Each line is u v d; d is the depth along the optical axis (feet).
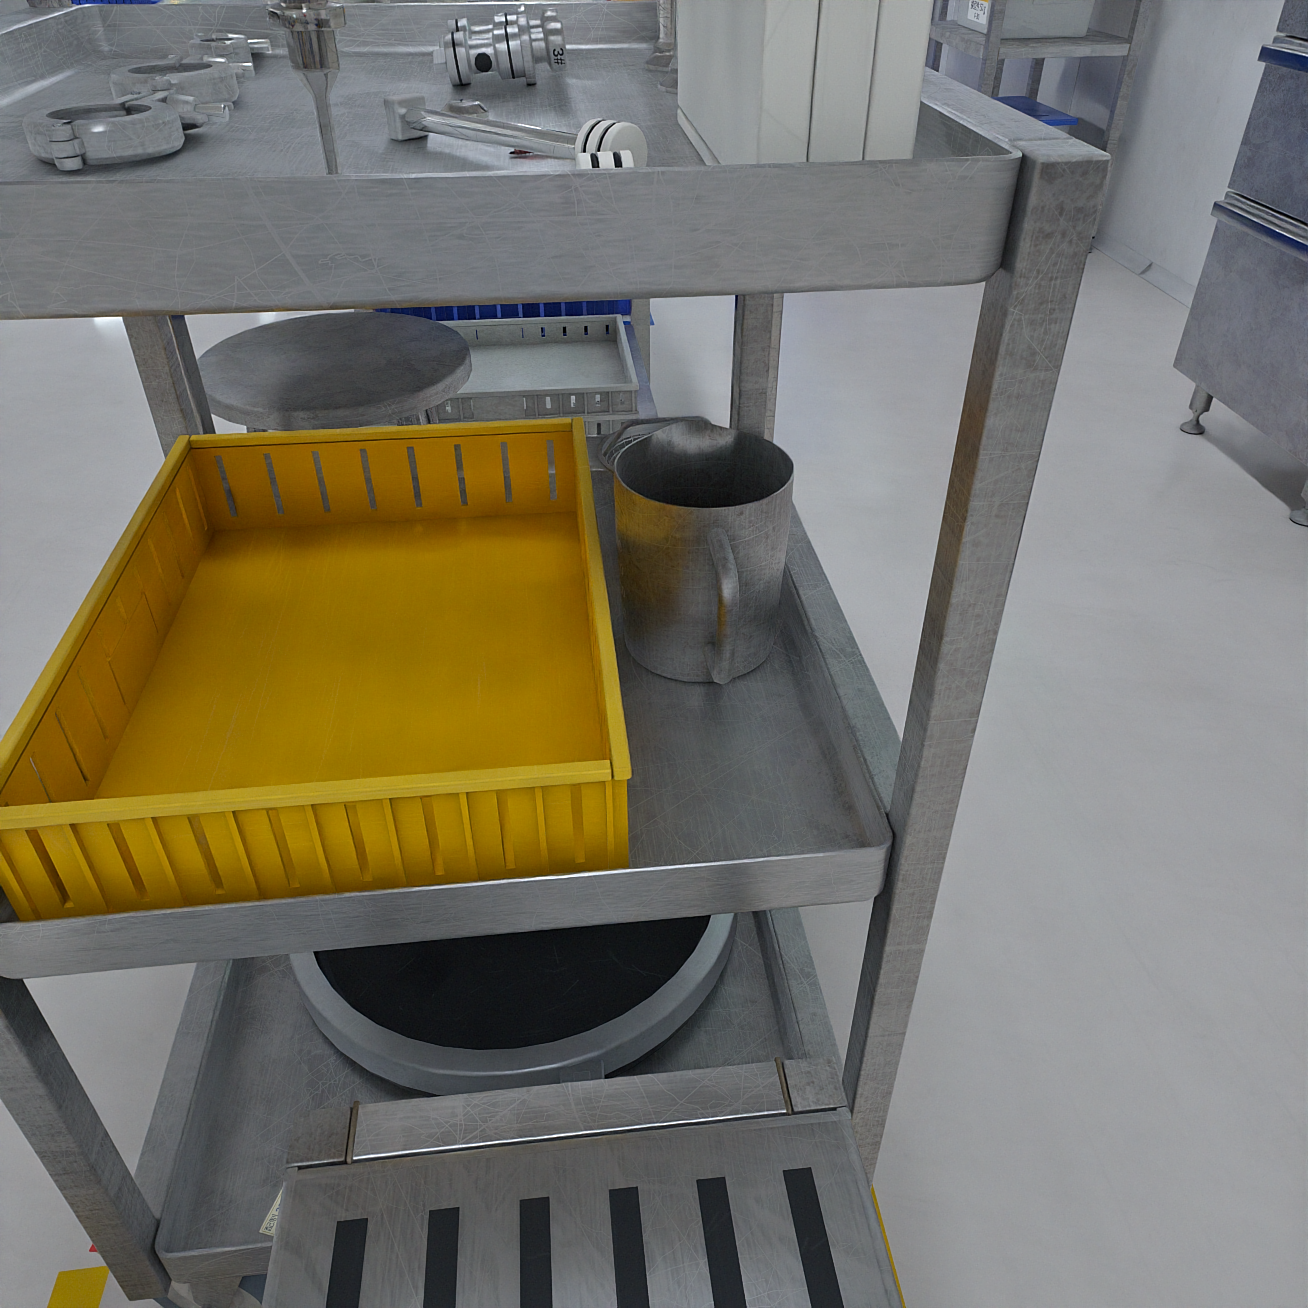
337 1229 1.387
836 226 1.139
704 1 1.444
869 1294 1.325
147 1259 2.223
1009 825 4.137
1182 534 5.934
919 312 8.910
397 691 2.190
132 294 1.102
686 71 1.640
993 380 1.265
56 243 1.066
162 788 1.961
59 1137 1.935
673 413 7.281
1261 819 4.163
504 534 2.707
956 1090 3.244
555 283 1.141
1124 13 9.852
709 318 8.815
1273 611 5.319
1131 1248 2.880
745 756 2.060
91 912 1.709
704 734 2.113
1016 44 9.209
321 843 1.662
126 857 1.825
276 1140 2.527
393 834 1.664
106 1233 2.139
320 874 1.716
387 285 1.123
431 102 1.937
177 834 1.632
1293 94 5.654
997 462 1.327
